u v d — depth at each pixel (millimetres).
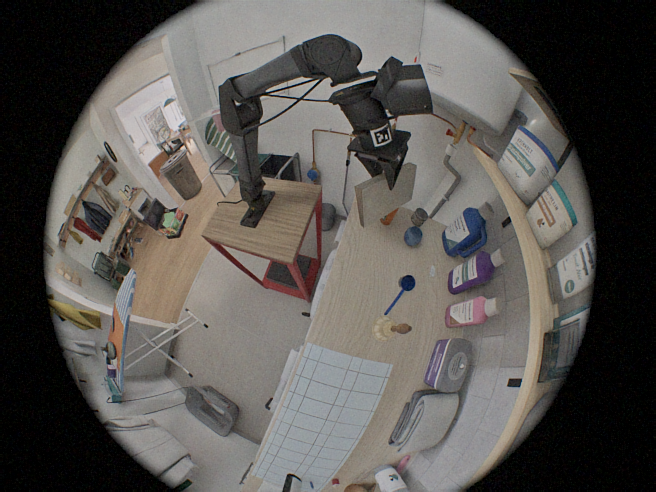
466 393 213
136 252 1547
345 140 913
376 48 296
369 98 132
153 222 1346
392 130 188
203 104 676
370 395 330
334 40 66
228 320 1233
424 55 152
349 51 79
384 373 360
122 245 1345
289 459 203
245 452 463
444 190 811
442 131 567
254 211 577
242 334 1186
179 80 329
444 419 180
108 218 954
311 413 307
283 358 1112
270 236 532
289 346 1160
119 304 403
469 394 200
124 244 1494
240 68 484
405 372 355
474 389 194
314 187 638
